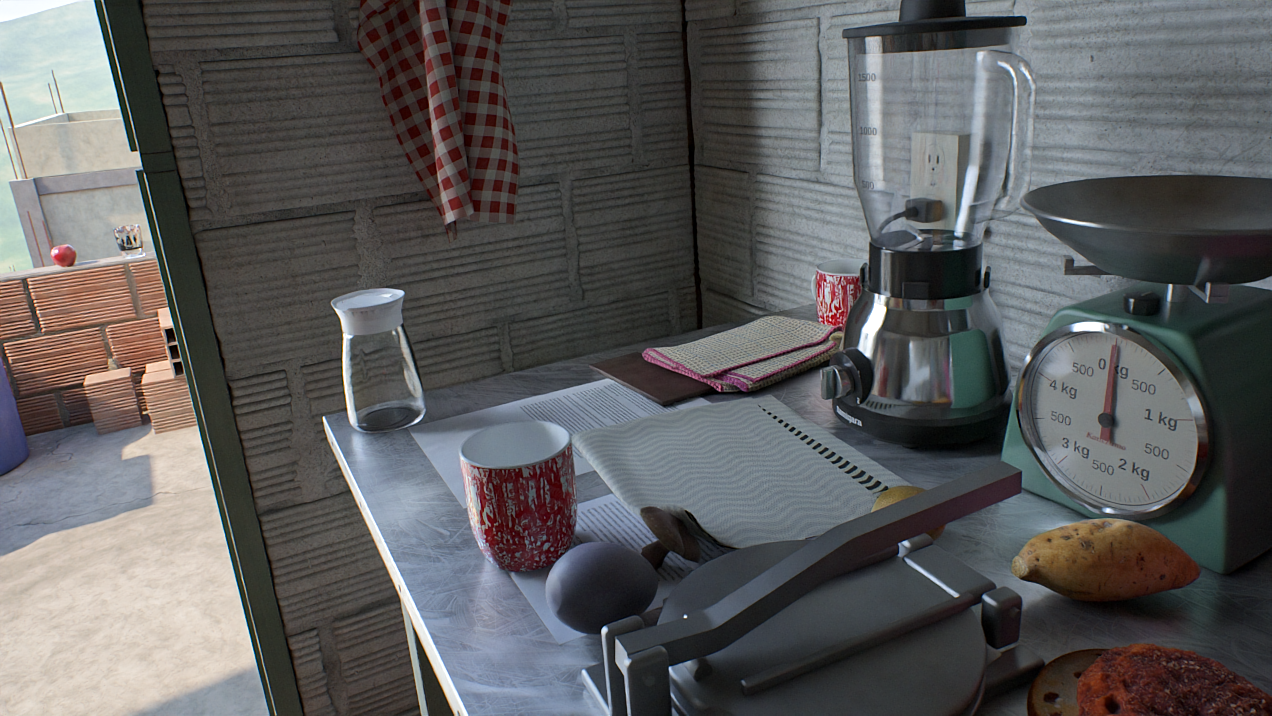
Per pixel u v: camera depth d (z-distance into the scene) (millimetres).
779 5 1236
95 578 2313
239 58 1186
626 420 924
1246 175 739
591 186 1463
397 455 881
